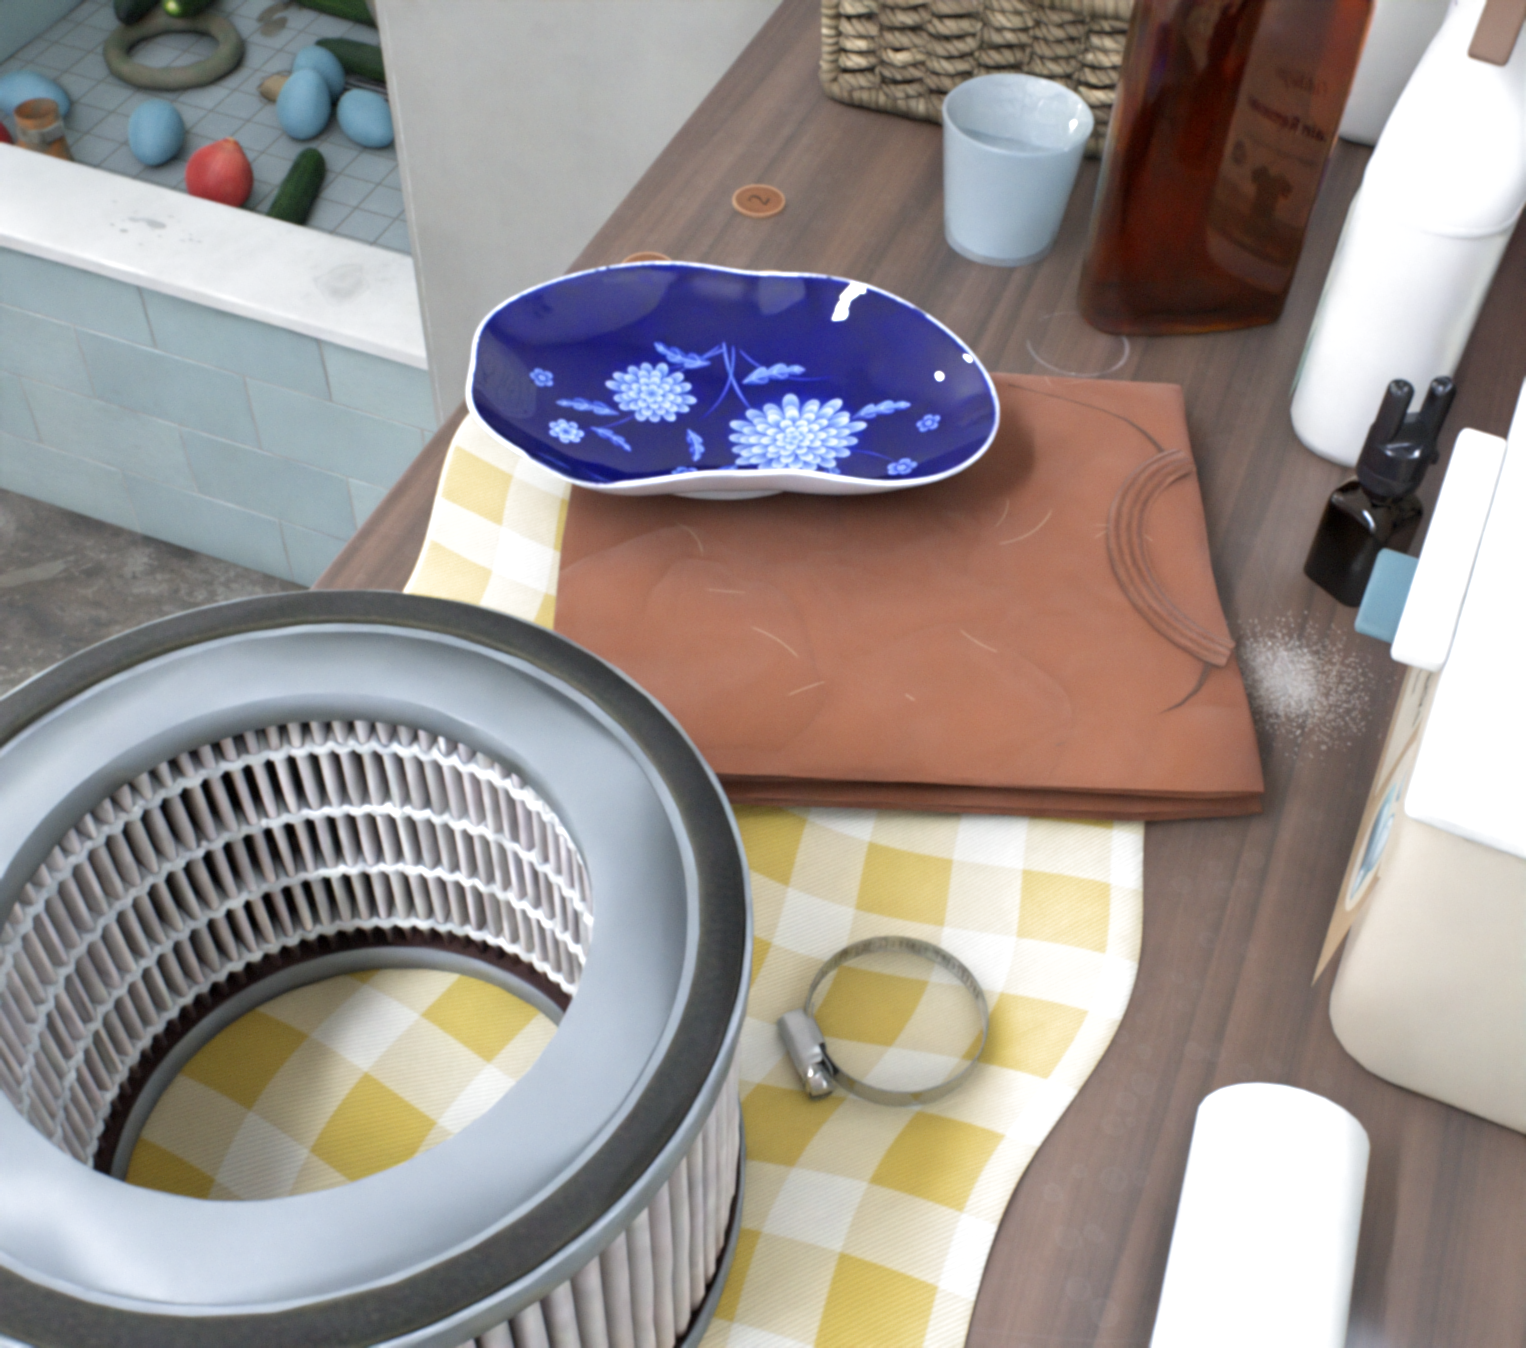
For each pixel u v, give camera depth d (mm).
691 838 434
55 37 2203
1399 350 692
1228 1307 459
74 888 461
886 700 609
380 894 539
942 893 592
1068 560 659
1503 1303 510
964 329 788
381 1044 546
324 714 467
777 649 620
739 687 608
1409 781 503
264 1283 361
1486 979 492
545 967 541
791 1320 496
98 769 443
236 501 1963
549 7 1249
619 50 1253
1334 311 703
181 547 2065
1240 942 586
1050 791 604
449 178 1392
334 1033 547
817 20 954
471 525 692
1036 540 665
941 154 877
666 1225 415
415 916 550
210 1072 537
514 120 1330
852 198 849
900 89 881
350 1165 520
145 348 1833
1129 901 593
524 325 690
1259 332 797
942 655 623
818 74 919
